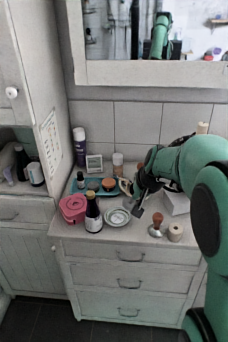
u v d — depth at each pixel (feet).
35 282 4.302
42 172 3.048
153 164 1.542
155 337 4.332
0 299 4.544
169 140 3.612
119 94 3.292
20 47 1.999
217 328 0.697
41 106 2.490
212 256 0.586
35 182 3.010
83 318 4.306
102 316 4.228
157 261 3.062
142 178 1.765
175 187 1.096
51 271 4.015
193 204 0.677
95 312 4.157
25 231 3.382
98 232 2.790
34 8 2.217
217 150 0.768
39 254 3.740
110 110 3.416
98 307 4.027
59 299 4.886
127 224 2.877
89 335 4.372
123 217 2.928
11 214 3.222
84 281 3.547
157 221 2.599
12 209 3.158
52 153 2.872
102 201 3.190
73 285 3.611
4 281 4.347
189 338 0.768
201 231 0.624
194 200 0.668
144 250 2.948
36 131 2.455
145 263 3.075
